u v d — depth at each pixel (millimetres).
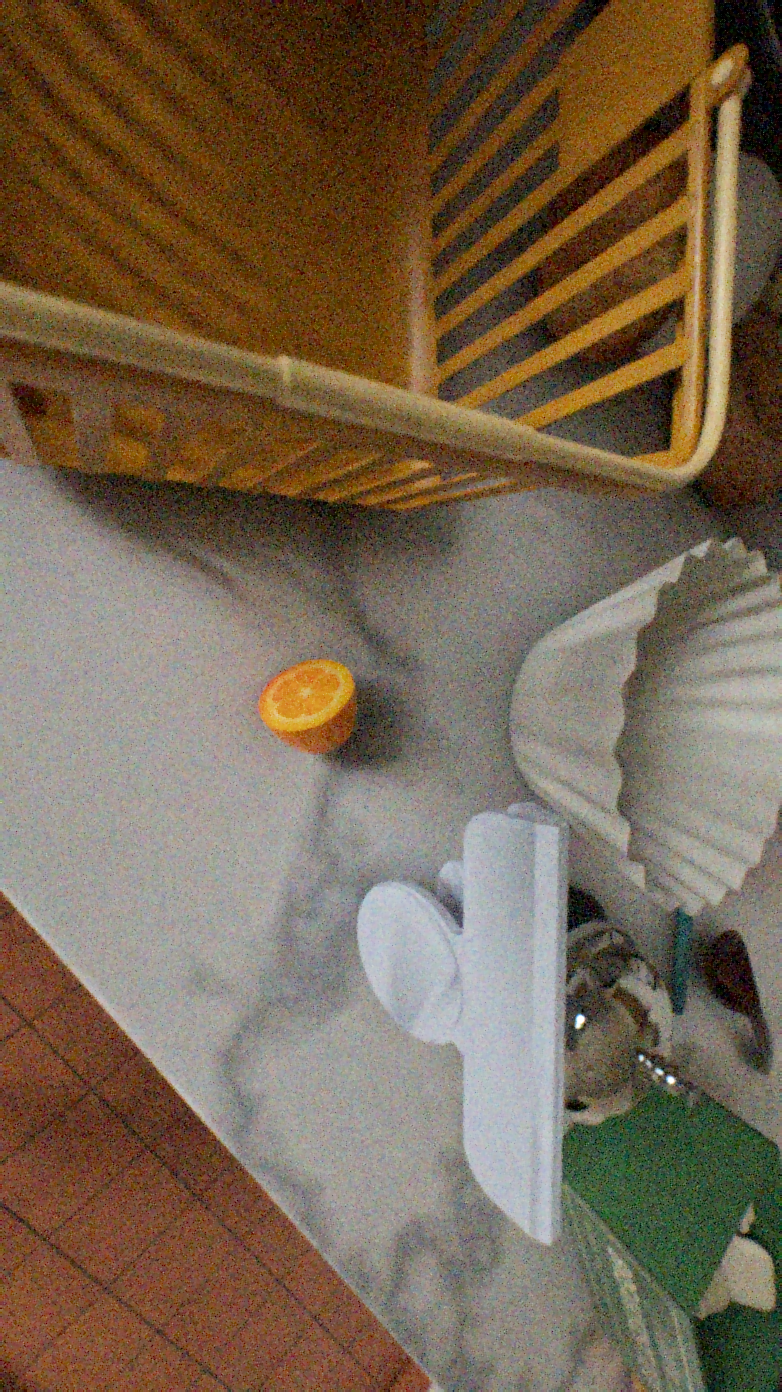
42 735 104
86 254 99
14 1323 886
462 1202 187
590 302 149
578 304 152
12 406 59
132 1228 985
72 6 94
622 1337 226
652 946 249
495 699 175
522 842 104
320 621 136
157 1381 1038
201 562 118
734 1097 322
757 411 231
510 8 106
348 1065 153
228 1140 134
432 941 125
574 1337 238
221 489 119
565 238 103
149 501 111
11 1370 890
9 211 92
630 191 92
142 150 102
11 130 91
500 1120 114
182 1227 1040
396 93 130
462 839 172
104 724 110
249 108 113
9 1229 871
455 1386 193
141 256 104
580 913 195
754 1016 282
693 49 82
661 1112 217
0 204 91
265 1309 1165
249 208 115
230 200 112
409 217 133
